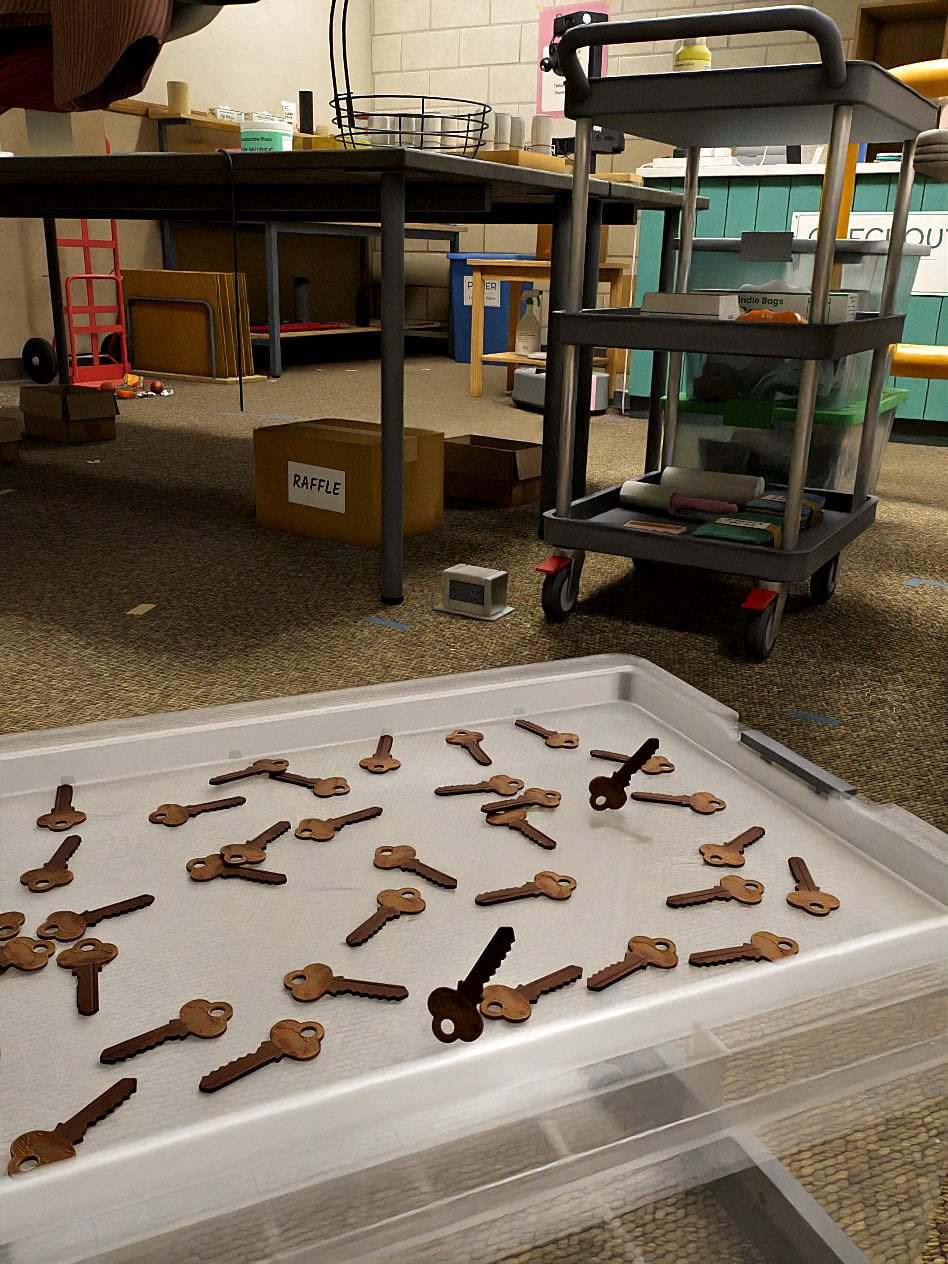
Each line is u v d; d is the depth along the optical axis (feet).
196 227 19.110
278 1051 1.435
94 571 7.072
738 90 5.129
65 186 8.300
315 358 21.881
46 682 5.251
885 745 4.793
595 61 13.300
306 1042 1.453
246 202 7.541
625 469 11.020
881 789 4.388
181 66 18.492
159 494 9.348
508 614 6.428
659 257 13.822
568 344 5.889
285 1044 1.449
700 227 13.476
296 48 20.702
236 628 6.070
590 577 7.224
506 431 13.263
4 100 1.107
